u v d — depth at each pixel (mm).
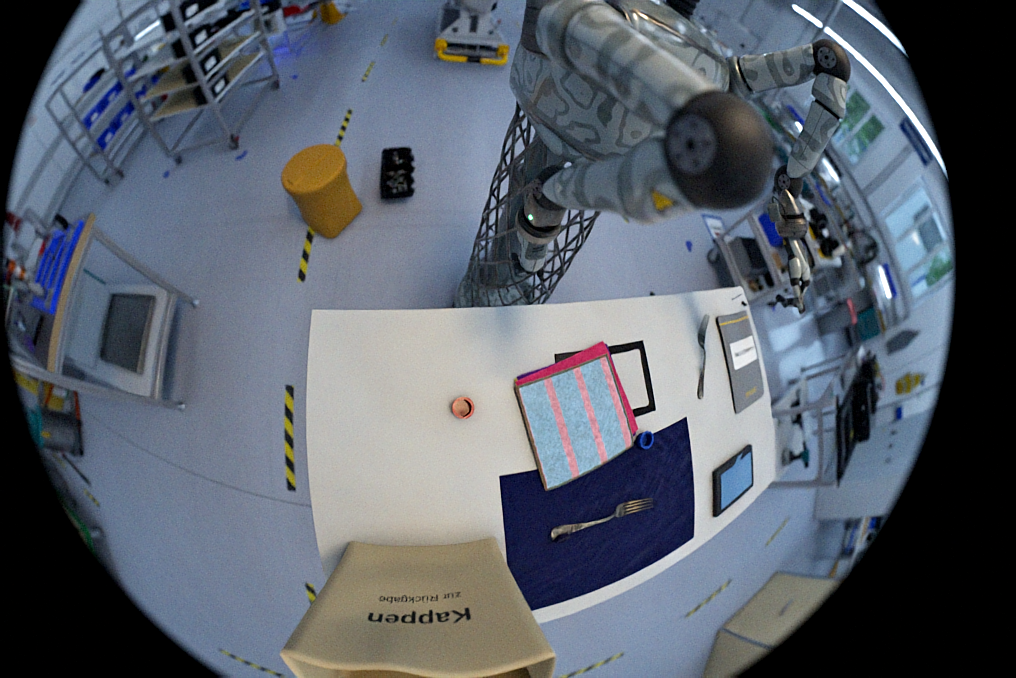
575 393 412
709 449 385
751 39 3133
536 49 230
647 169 150
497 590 173
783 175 247
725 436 399
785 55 157
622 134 338
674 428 403
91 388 292
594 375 430
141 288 859
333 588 148
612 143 365
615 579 260
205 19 801
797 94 2561
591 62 171
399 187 1646
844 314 1428
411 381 396
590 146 397
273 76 1973
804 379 1243
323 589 141
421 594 168
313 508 278
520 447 372
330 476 309
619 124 324
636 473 362
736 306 560
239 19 1158
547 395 406
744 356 484
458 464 350
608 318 490
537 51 238
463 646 92
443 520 306
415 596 164
